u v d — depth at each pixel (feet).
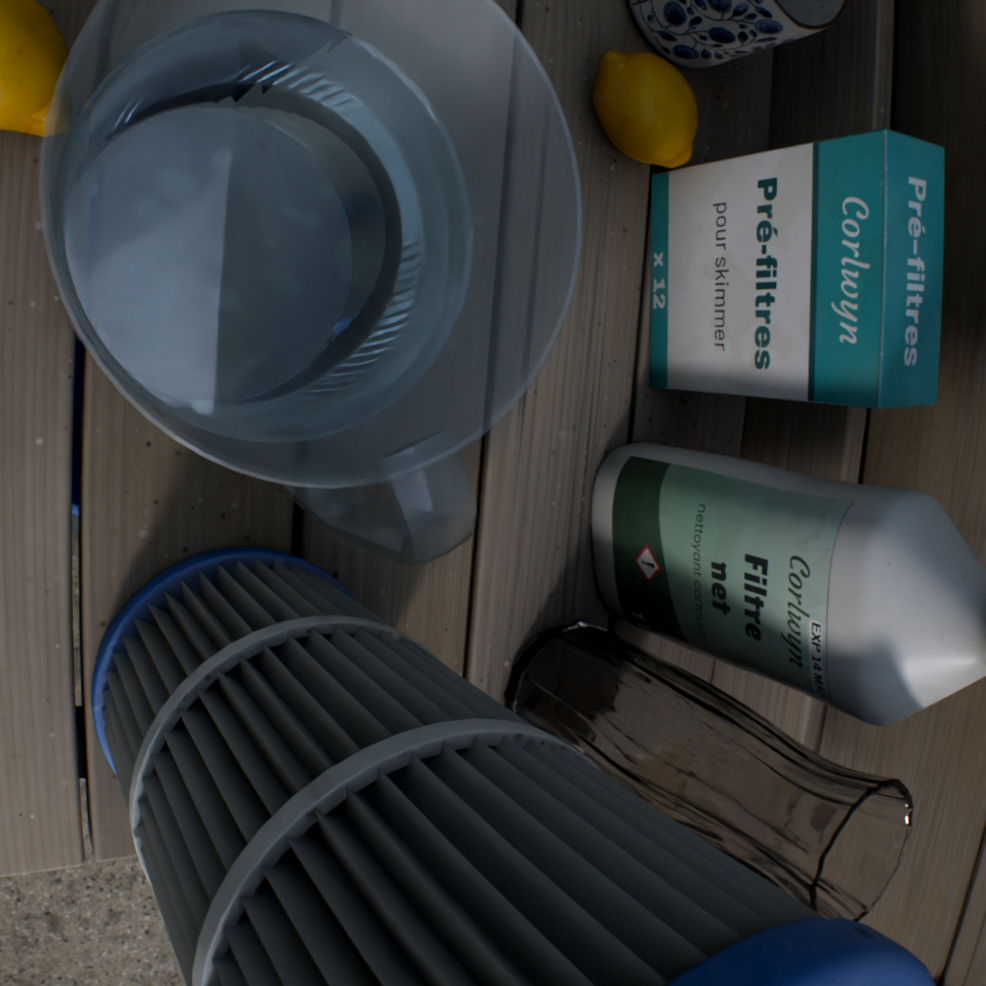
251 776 0.650
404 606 1.337
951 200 1.415
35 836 1.079
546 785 0.593
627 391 1.511
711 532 1.242
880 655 1.018
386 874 0.536
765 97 1.592
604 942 0.413
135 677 0.993
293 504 1.218
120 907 3.782
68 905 3.642
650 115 1.274
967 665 0.955
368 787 0.614
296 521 1.255
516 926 0.439
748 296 1.301
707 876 0.490
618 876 0.481
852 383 1.155
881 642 1.013
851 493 1.091
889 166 1.061
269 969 0.515
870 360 1.123
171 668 0.928
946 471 1.442
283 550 1.216
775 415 1.633
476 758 0.626
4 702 1.037
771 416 1.642
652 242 1.482
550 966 0.411
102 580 1.085
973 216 1.380
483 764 0.617
